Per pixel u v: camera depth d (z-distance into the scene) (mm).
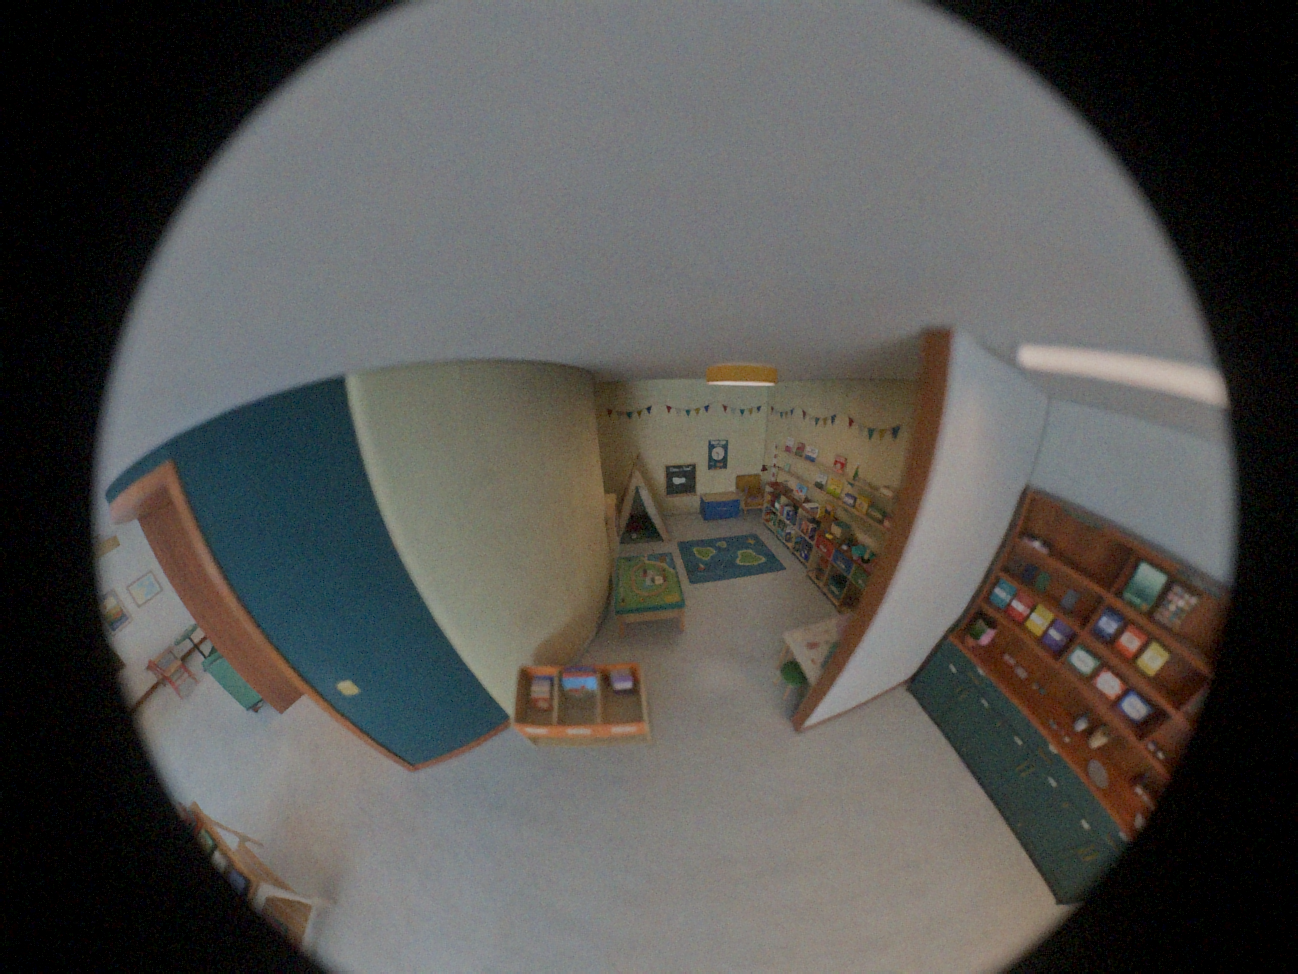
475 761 1399
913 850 581
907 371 1552
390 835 607
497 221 260
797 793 1239
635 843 1023
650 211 306
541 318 813
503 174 168
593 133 137
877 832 802
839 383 3011
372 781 900
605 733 1521
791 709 1904
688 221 337
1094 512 500
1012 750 603
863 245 317
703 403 4936
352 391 707
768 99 86
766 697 2057
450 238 258
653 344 1526
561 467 2132
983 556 1164
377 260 219
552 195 235
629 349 1649
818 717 1613
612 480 5331
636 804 1283
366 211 118
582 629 2600
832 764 1375
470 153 117
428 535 1171
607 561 3403
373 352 597
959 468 786
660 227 356
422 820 823
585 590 2648
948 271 283
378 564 952
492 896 527
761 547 4461
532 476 1804
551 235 340
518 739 1665
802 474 4223
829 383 3206
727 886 731
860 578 2527
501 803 1146
